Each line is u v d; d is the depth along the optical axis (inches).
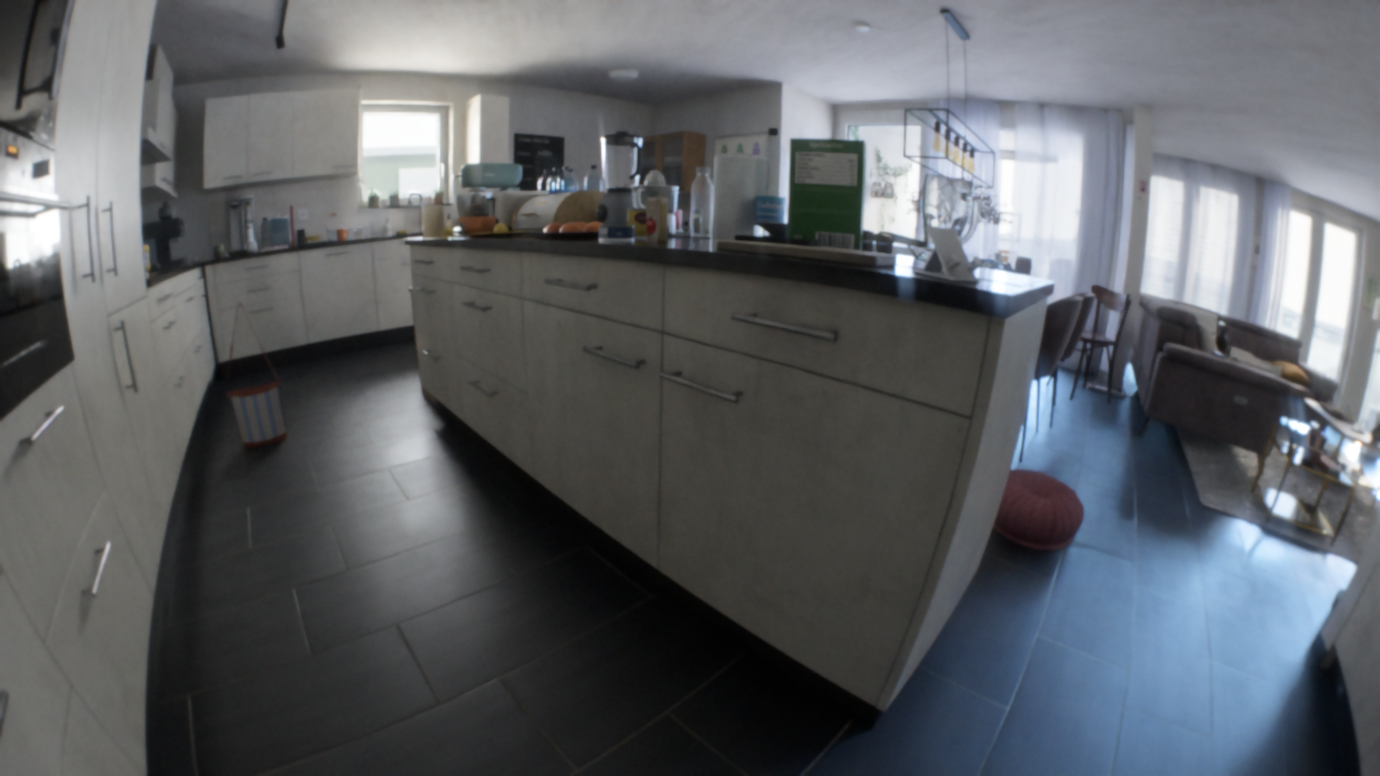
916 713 35.37
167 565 43.15
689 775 31.47
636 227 51.94
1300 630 25.90
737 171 54.88
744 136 188.76
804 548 33.47
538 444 60.14
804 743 33.88
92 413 27.28
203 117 101.96
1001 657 39.81
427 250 79.08
